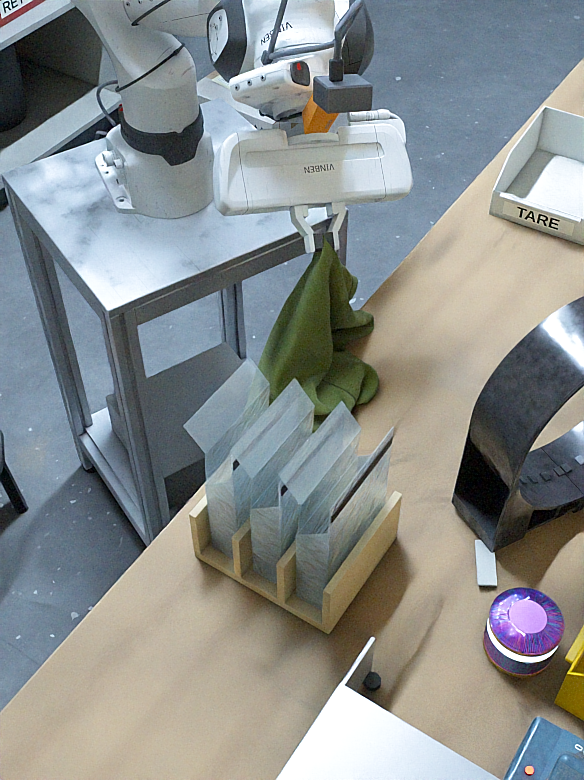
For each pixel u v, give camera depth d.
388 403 1.043
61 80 3.013
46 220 1.473
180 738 0.797
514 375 0.807
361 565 0.855
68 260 1.411
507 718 0.807
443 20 3.471
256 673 0.835
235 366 1.975
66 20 2.880
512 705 0.815
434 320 1.129
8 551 1.974
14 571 1.943
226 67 1.018
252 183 0.936
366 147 0.968
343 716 0.745
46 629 1.856
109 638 0.857
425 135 2.980
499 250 1.214
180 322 2.425
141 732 0.800
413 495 0.961
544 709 0.812
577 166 1.328
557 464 0.950
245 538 0.852
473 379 1.066
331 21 0.951
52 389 2.274
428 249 1.216
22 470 2.114
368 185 0.965
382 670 0.836
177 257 1.414
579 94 1.459
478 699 0.818
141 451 1.579
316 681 0.830
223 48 0.994
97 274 1.389
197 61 3.283
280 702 0.817
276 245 1.449
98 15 1.279
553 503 0.909
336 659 0.843
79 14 2.833
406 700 0.818
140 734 0.799
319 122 0.916
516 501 0.857
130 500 1.888
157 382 1.946
